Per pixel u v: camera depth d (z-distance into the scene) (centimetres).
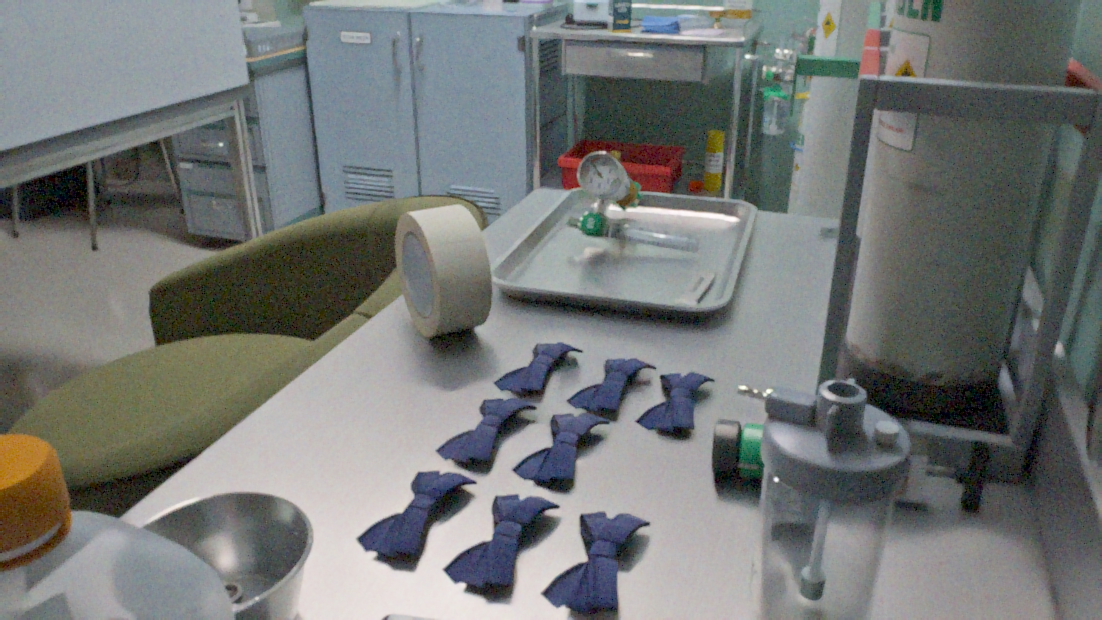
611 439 65.4
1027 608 49.3
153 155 424.5
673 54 272.5
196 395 153.3
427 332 80.0
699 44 268.3
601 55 280.0
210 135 318.2
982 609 49.2
